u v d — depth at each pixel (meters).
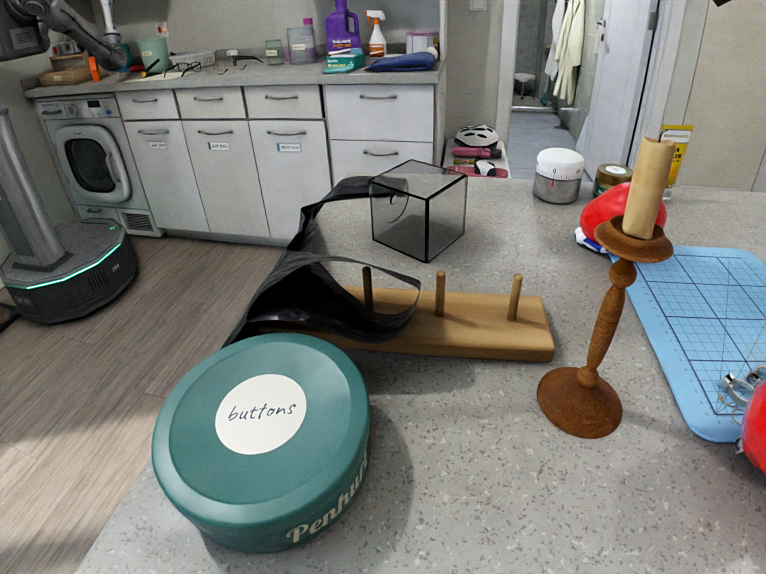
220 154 1.835
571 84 3.542
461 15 1.929
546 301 0.352
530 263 0.404
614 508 0.193
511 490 0.209
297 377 0.237
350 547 0.186
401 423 0.252
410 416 0.257
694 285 0.350
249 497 0.172
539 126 3.923
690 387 0.253
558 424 0.242
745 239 0.419
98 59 1.617
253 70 1.770
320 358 0.250
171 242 2.184
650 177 0.174
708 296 0.335
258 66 1.889
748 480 0.191
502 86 2.036
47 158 2.067
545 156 0.510
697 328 0.302
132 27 2.275
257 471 0.184
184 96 1.729
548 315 0.336
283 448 0.196
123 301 1.727
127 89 1.743
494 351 0.291
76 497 0.942
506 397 0.266
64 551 0.807
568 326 0.322
